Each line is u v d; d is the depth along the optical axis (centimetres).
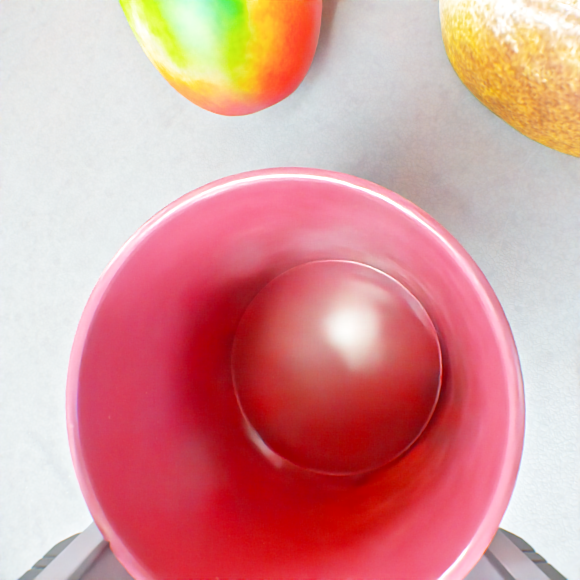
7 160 21.5
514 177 17.6
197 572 9.4
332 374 17.6
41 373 20.1
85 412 9.4
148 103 20.6
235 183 9.1
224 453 14.7
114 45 21.2
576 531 16.0
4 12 22.4
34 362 20.2
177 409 13.3
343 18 19.4
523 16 13.7
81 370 9.4
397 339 17.3
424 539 9.4
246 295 17.5
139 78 20.8
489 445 8.8
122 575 9.4
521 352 16.9
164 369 12.9
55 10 21.9
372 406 17.2
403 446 17.0
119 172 20.5
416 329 17.3
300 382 17.8
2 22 22.4
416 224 8.5
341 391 17.5
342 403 17.4
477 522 7.9
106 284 9.4
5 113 21.8
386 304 17.5
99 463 9.4
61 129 21.2
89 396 9.6
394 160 18.4
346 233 13.0
